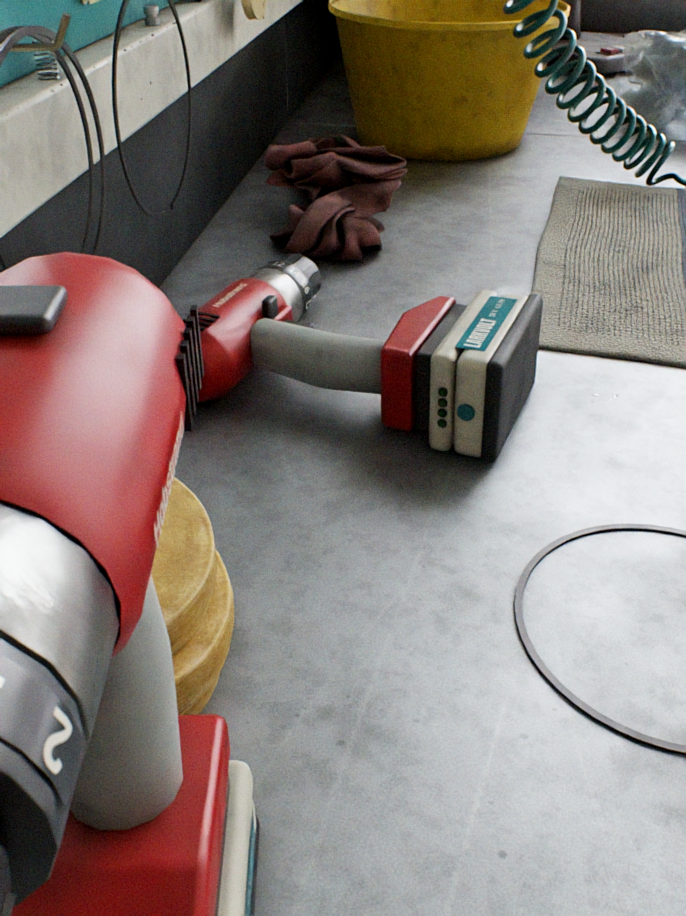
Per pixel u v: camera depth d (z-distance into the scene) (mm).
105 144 607
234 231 932
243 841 314
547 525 533
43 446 158
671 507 548
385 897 344
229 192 1015
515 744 403
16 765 119
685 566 503
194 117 864
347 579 493
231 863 305
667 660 445
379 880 350
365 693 427
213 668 391
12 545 142
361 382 609
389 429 619
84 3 610
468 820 372
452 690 429
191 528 407
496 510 544
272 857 358
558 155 1166
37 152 514
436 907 341
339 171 932
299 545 516
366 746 402
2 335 185
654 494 559
